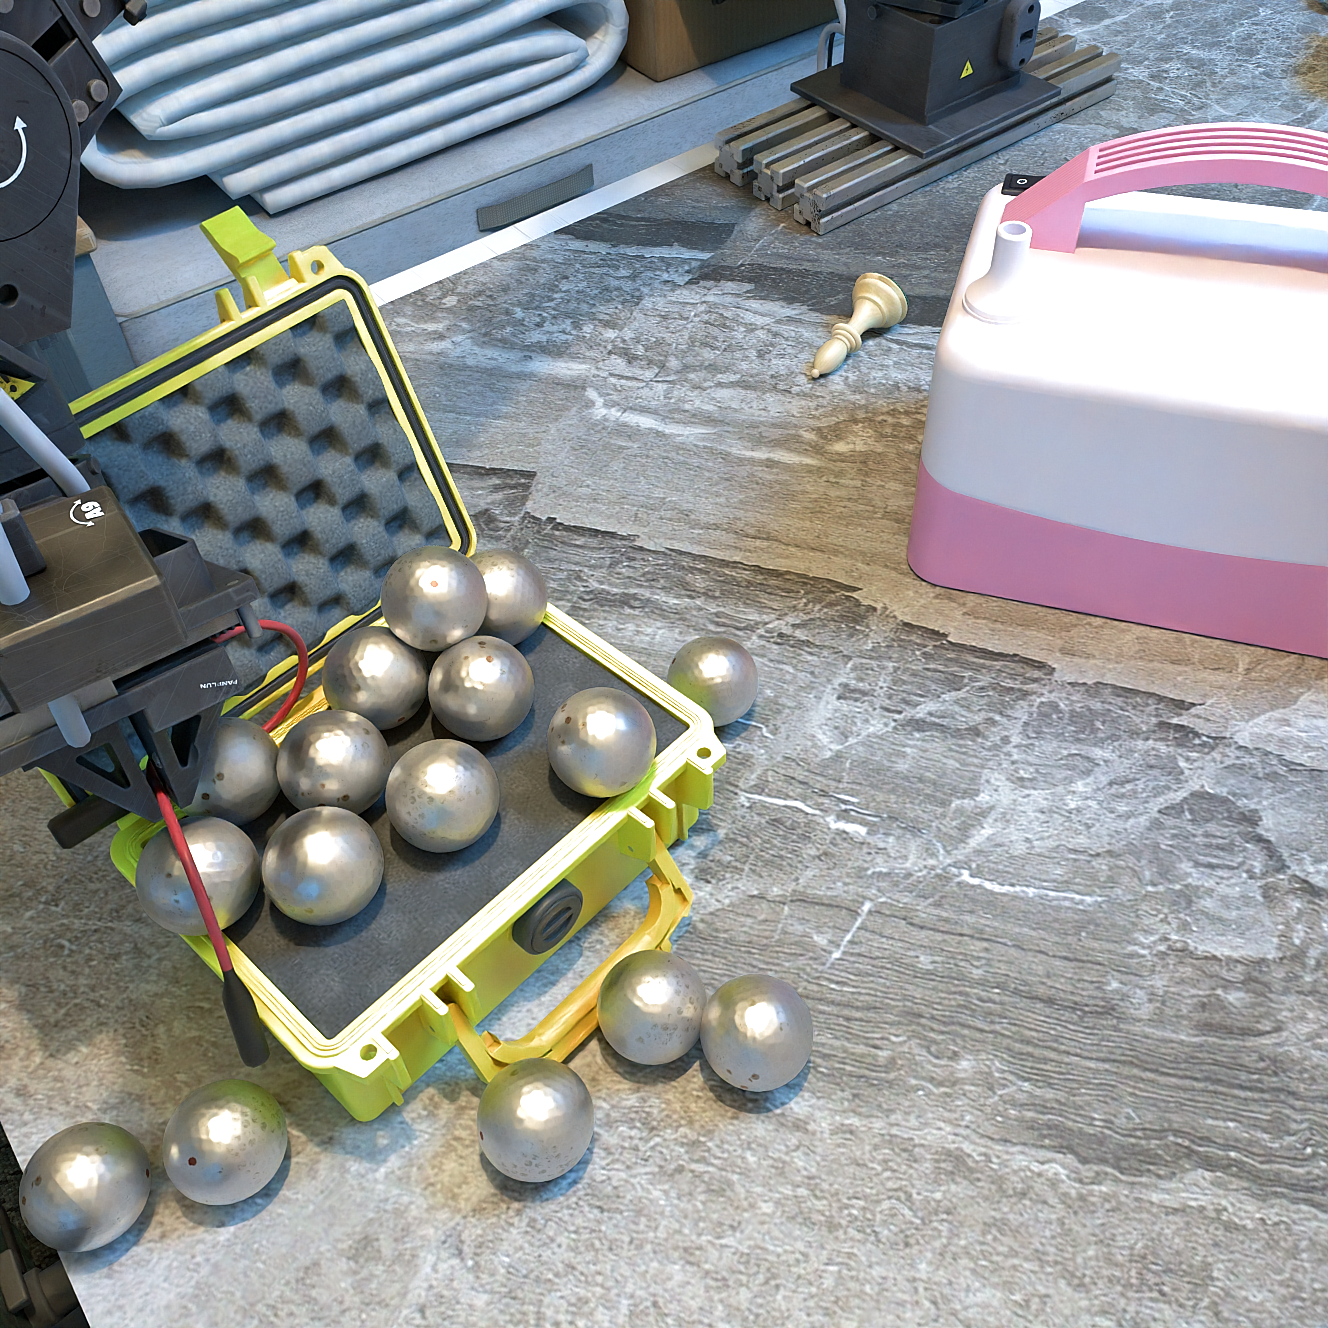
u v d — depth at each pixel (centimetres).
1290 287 59.8
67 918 56.7
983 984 52.9
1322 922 54.2
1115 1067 50.4
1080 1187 47.5
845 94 96.0
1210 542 60.4
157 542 47.4
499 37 140.8
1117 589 64.1
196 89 122.8
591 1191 48.1
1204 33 108.0
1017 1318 44.8
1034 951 53.8
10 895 57.6
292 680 55.6
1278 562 60.1
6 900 57.5
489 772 49.2
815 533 70.8
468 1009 47.7
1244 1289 45.1
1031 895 55.5
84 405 47.4
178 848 44.2
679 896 54.2
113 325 118.1
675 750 52.9
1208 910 54.7
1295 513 57.9
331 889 45.9
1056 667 63.8
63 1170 45.1
